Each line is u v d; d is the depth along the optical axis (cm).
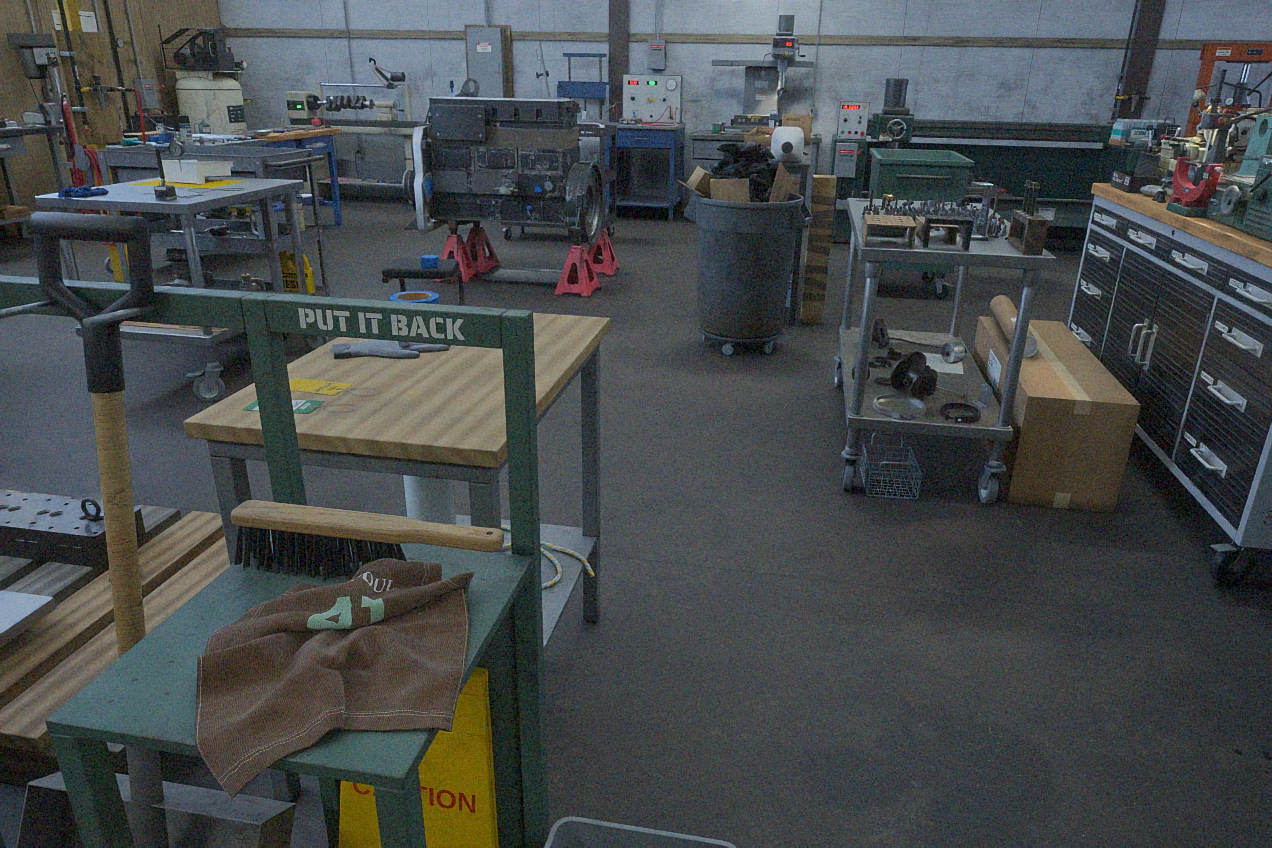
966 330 506.9
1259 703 205.4
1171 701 205.5
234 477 145.7
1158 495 308.3
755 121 829.0
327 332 100.3
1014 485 298.0
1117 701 205.1
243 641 86.7
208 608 94.8
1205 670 216.6
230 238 441.9
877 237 286.6
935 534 278.8
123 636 111.0
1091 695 206.9
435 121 560.0
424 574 98.1
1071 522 288.1
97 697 81.2
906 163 544.1
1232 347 257.1
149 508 256.6
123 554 108.7
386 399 151.6
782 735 192.4
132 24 826.3
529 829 123.8
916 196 552.0
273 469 108.9
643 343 470.3
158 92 866.4
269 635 86.5
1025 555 267.5
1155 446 304.3
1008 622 234.2
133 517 109.3
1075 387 294.5
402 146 961.1
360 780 73.7
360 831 123.1
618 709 199.3
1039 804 175.4
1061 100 827.5
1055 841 167.0
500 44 888.2
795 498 300.8
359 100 911.9
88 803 81.4
